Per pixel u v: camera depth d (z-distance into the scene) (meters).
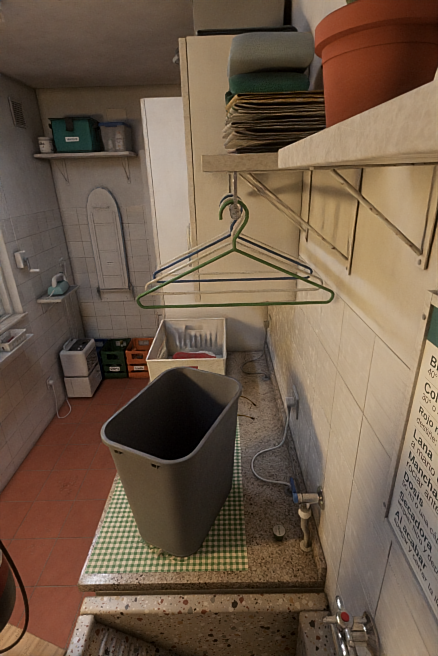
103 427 0.855
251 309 1.939
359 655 0.660
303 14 0.965
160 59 2.211
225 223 1.060
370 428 0.577
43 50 2.003
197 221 1.058
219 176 1.009
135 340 3.688
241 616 0.853
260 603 0.857
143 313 3.588
